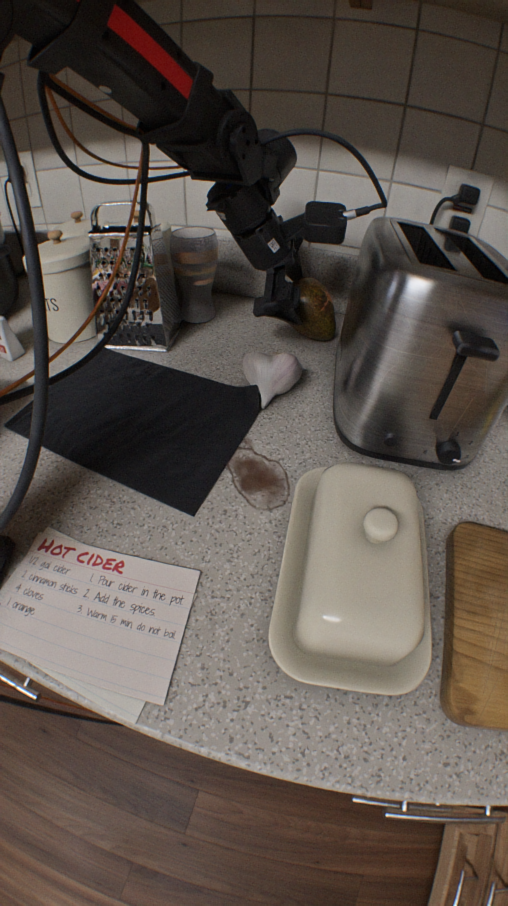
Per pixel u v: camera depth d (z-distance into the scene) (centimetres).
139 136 24.6
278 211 52.3
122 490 33.1
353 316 34.8
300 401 43.1
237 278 60.3
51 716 85.0
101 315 46.5
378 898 54.9
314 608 21.3
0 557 25.6
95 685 21.5
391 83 35.1
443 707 21.0
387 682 21.7
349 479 27.5
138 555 28.7
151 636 24.2
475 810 53.9
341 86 37.1
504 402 29.4
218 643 24.4
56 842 60.6
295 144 44.5
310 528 28.6
